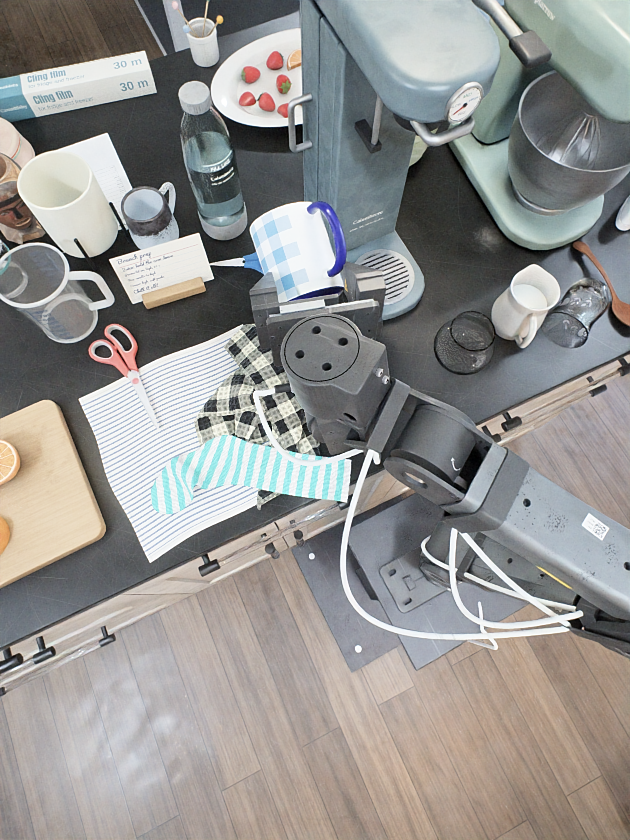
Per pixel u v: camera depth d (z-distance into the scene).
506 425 0.979
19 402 0.877
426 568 0.698
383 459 0.848
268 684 1.573
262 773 1.501
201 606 1.642
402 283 0.922
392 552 0.831
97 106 1.083
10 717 1.544
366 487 1.203
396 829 1.460
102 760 1.510
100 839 1.451
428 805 1.478
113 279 0.953
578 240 0.983
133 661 1.592
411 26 0.531
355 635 1.604
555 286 0.826
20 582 0.787
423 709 1.553
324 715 1.547
